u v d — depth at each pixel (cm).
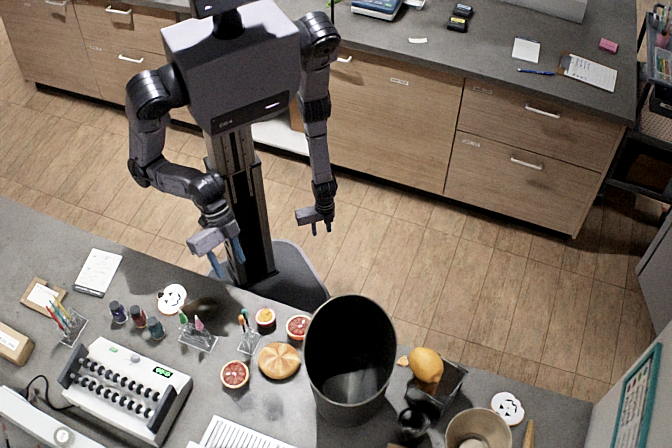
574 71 237.0
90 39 305.4
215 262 157.1
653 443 100.7
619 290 280.9
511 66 238.1
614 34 254.7
